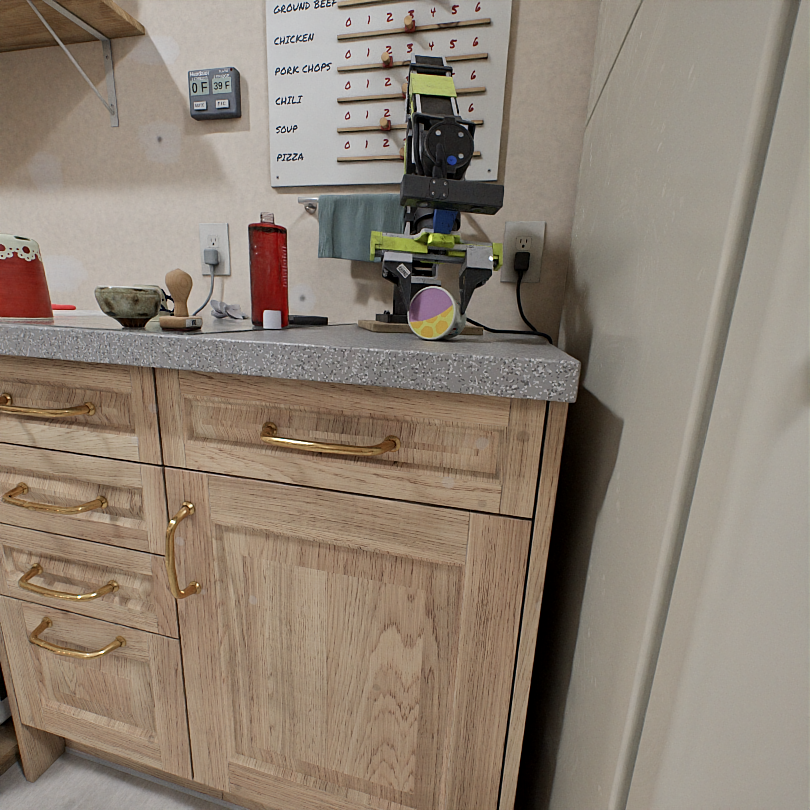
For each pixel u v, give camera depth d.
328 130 0.976
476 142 0.909
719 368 0.258
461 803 0.576
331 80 0.951
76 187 1.181
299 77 0.966
